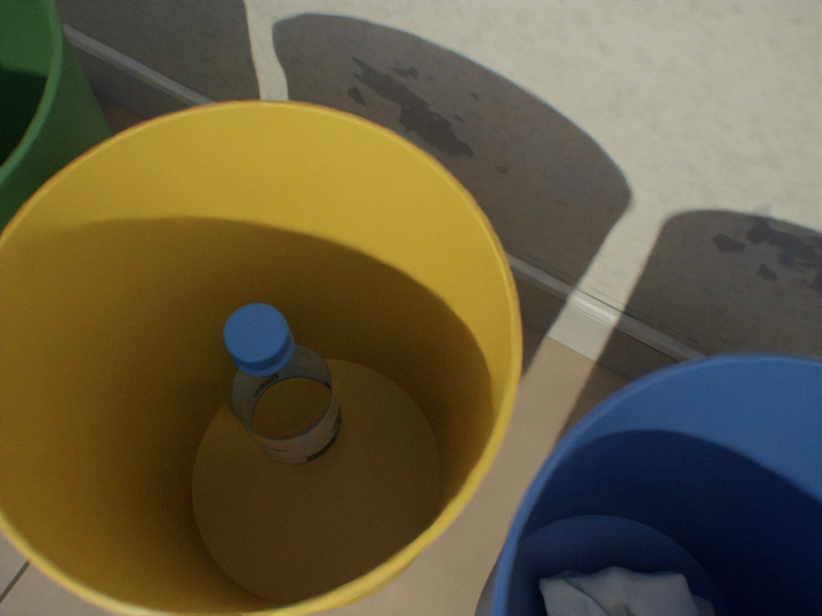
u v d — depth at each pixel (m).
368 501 0.575
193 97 0.621
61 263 0.361
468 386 0.432
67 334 0.383
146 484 0.480
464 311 0.399
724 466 0.428
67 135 0.376
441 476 0.582
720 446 0.406
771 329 0.478
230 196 0.410
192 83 0.617
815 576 0.438
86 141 0.399
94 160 0.343
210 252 0.447
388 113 0.504
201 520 0.567
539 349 0.629
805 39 0.305
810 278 0.420
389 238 0.424
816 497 0.399
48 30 0.433
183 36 0.563
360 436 0.594
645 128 0.392
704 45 0.333
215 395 0.580
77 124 0.387
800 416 0.350
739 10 0.310
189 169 0.381
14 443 0.325
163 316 0.462
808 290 0.429
